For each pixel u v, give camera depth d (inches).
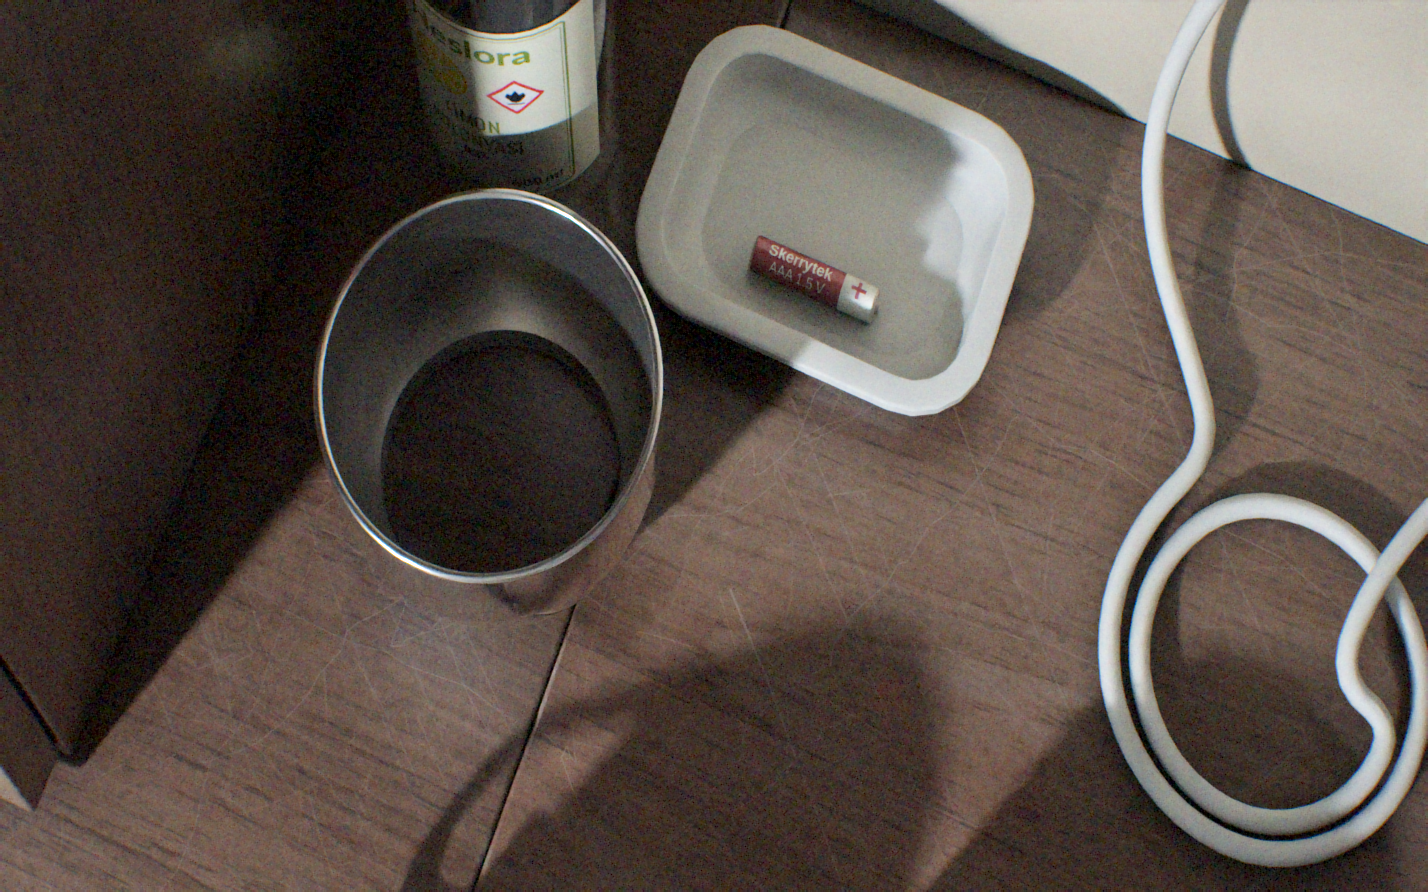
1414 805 30.81
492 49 29.29
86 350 27.37
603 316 31.42
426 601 29.62
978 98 33.73
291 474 31.98
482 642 31.33
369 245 29.96
